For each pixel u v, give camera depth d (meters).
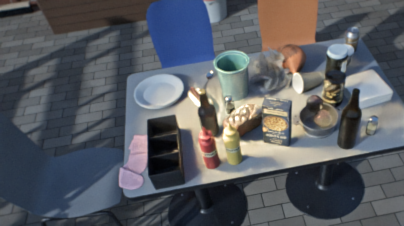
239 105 1.644
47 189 1.809
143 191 1.390
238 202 2.203
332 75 1.505
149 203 2.257
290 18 2.300
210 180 1.401
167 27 2.188
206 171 1.429
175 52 2.286
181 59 2.320
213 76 1.781
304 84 1.610
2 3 3.773
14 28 3.622
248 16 3.479
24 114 2.834
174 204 2.226
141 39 3.359
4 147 1.661
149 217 2.195
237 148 1.370
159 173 1.434
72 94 2.943
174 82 1.744
